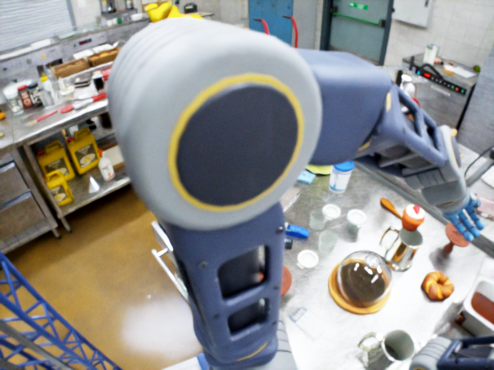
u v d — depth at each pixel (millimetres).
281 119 129
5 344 371
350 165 1086
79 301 1667
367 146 203
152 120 104
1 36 3432
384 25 3336
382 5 3235
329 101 157
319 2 3845
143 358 1430
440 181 326
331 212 1071
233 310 224
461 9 2471
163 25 144
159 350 1471
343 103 163
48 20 3731
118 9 4386
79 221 2185
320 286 849
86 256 1935
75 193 2105
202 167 123
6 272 289
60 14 3798
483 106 2102
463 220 456
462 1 2431
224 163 126
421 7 2681
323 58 171
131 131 106
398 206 1089
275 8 3850
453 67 2488
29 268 1824
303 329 745
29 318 297
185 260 172
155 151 111
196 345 1503
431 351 395
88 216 2227
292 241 960
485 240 895
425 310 759
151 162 113
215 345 257
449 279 799
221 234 167
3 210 1550
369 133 196
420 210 817
